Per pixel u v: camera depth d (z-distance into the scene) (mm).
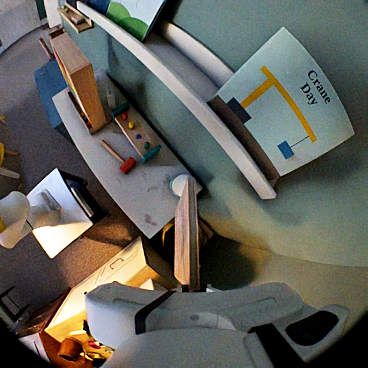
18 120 1035
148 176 640
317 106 154
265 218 490
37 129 1119
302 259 424
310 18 88
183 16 232
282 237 467
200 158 589
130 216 570
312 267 345
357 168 141
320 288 227
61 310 406
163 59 281
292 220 372
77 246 989
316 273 303
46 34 1392
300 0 76
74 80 304
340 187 190
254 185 269
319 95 145
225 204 683
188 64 297
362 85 81
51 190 608
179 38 273
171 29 266
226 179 541
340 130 140
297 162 215
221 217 841
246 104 229
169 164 683
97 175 573
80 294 585
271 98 198
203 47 254
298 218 345
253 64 187
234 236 898
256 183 261
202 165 613
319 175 230
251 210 536
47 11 1057
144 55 259
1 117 895
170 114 546
